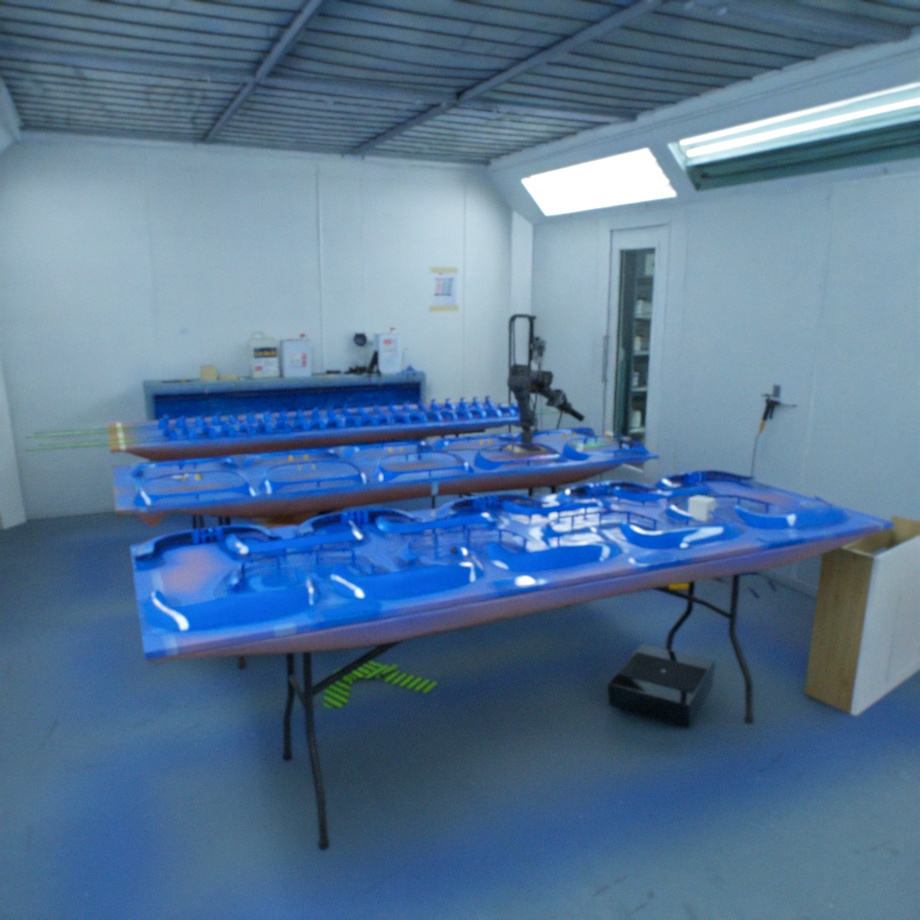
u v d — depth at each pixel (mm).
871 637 2870
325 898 2036
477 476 3423
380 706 2969
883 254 3537
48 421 5236
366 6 2677
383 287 6021
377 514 2766
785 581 4207
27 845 2221
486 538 2543
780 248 4063
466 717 2896
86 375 5278
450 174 6069
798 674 3230
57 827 2296
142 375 5425
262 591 2092
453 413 4796
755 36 2953
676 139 4280
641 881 2099
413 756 2654
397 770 2577
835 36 2934
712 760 2639
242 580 2170
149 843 2233
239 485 3198
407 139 5096
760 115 3732
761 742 2745
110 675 3193
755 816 2360
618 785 2504
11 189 4898
